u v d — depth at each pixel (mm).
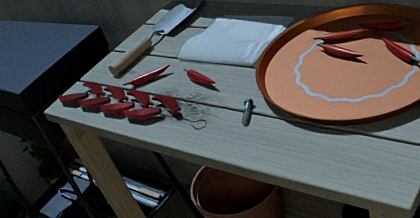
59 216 1720
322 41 950
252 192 1452
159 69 1024
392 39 890
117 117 966
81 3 1587
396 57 847
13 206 1992
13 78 1236
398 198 630
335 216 1371
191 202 1732
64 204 1762
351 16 990
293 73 899
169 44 1129
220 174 1409
